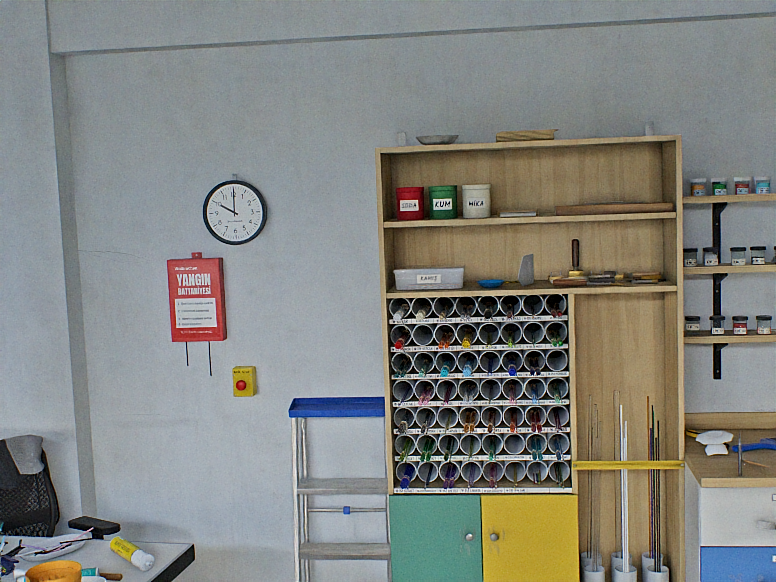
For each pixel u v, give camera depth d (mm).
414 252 3804
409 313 3723
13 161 3820
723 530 3203
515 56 3710
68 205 3897
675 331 3473
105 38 3756
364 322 3879
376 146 3802
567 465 3686
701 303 3731
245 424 3975
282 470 3978
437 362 3654
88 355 4016
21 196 3831
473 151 3740
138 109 3888
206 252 3918
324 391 3925
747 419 3731
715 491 3193
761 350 3725
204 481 4019
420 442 3730
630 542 3830
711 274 3716
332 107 3805
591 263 3736
